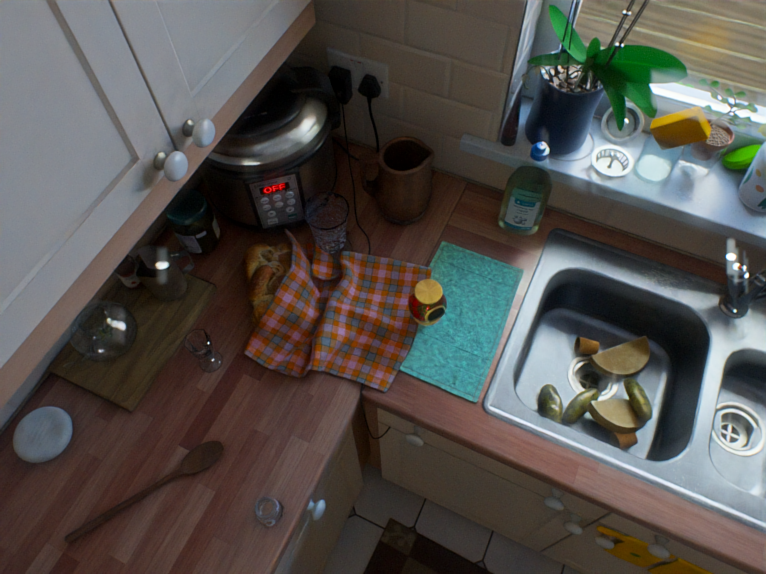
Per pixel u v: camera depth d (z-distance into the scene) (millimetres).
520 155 1255
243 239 1343
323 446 1099
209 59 809
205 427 1122
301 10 973
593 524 1241
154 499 1057
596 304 1356
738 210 1170
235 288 1278
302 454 1093
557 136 1210
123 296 1249
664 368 1328
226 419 1130
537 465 1073
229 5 807
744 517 1018
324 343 1143
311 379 1167
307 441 1105
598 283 1298
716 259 1273
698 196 1190
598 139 1274
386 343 1193
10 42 539
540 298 1248
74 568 1003
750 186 1138
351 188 1412
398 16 1128
